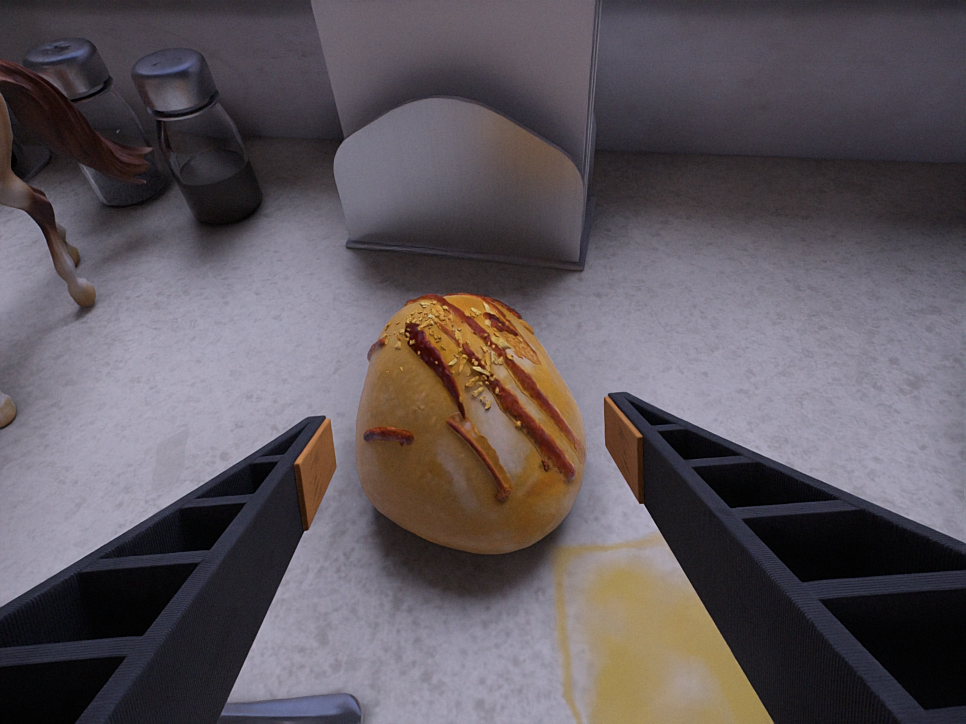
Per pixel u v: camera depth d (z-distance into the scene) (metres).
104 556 0.078
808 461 0.233
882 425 0.241
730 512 0.076
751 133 0.365
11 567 0.227
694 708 0.181
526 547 0.218
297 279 0.325
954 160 0.354
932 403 0.246
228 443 0.257
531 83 0.269
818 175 0.354
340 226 0.354
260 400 0.271
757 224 0.329
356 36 0.272
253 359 0.288
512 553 0.217
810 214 0.331
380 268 0.326
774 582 0.062
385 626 0.203
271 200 0.376
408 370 0.198
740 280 0.301
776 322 0.281
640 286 0.303
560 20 0.248
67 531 0.235
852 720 0.050
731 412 0.250
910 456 0.231
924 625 0.060
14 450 0.262
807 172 0.357
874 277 0.296
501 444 0.195
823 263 0.305
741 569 0.069
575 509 0.226
